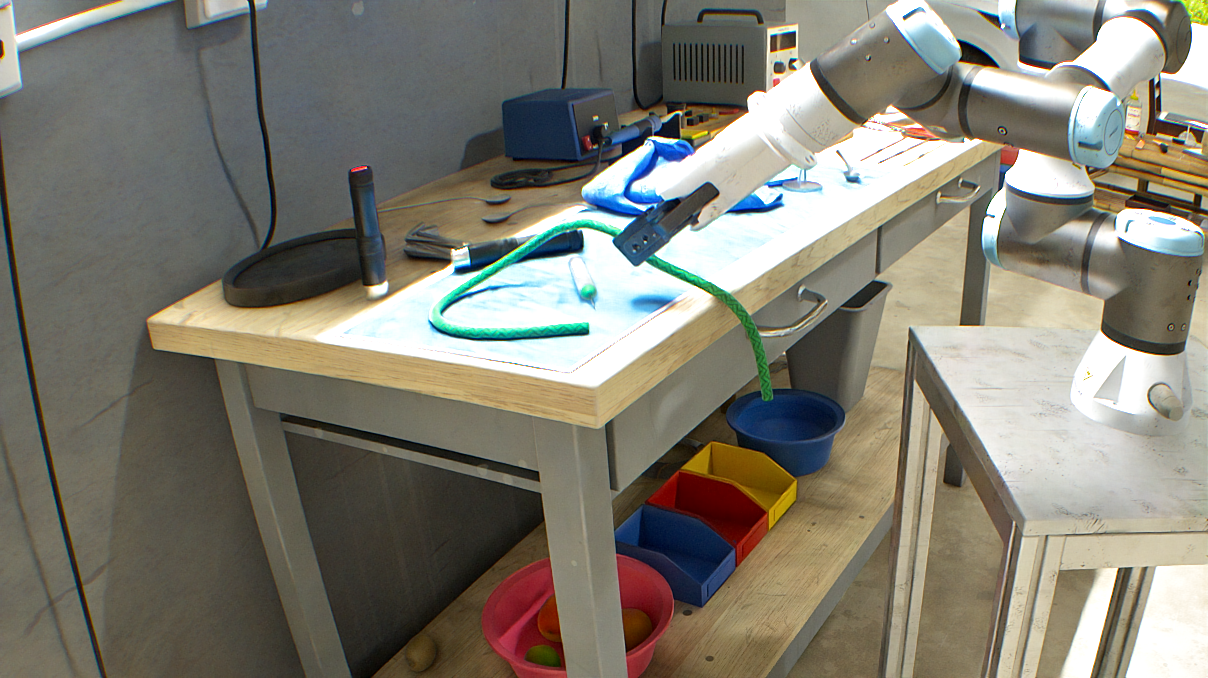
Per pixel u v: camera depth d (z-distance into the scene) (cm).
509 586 141.1
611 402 72.8
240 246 98.8
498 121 130.3
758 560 158.8
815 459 176.3
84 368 85.1
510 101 122.2
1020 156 88.7
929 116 69.6
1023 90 64.9
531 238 90.8
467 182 120.0
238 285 89.3
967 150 135.8
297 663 130.9
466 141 126.2
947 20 444.5
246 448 102.1
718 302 82.8
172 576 105.9
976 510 216.6
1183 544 85.7
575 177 118.5
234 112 89.5
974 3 447.9
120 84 74.2
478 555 163.4
